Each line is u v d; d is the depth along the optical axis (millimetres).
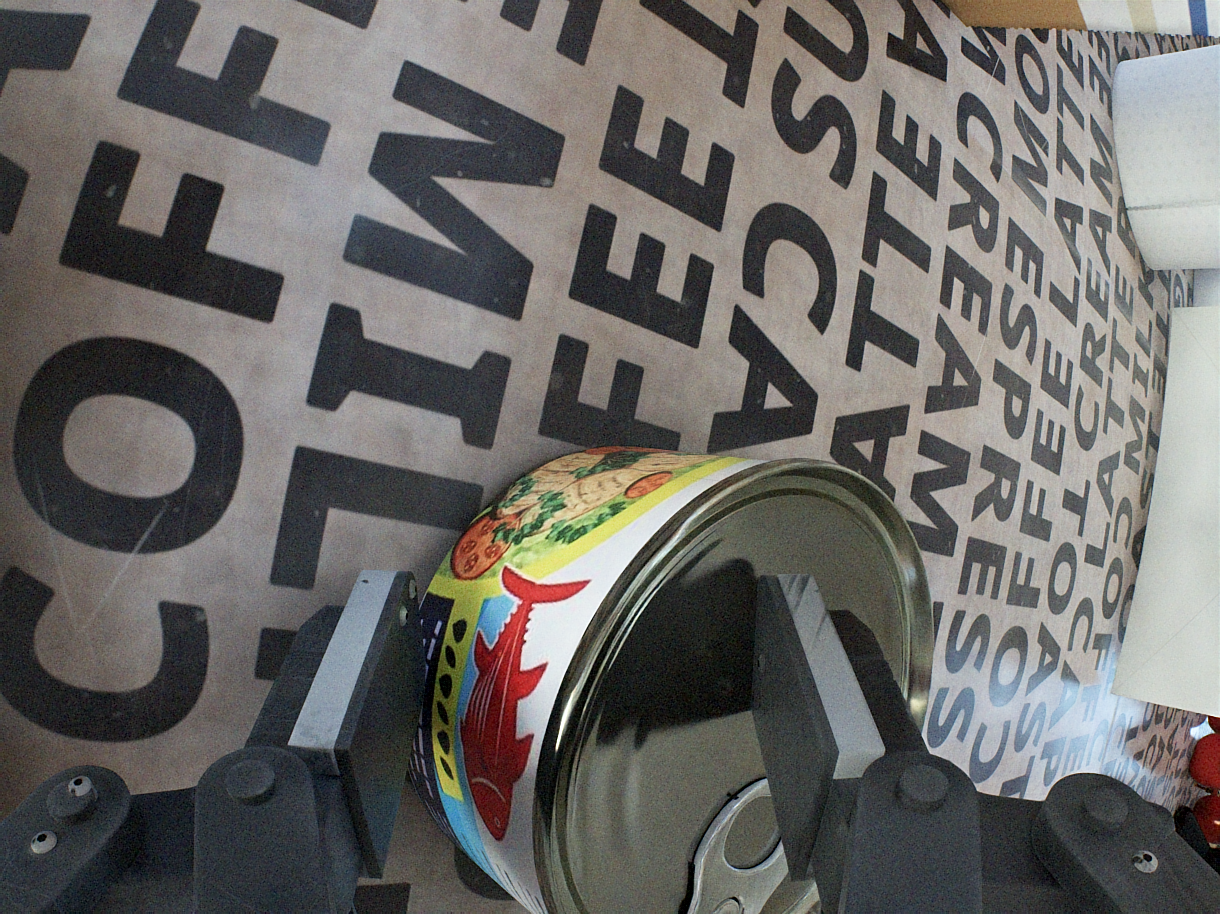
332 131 113
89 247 92
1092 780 70
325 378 116
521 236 135
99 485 96
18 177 84
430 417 128
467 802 107
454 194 127
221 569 108
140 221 96
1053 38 284
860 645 101
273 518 112
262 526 111
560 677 95
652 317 155
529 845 94
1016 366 260
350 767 77
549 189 138
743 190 169
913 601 142
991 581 259
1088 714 356
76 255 91
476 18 126
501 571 114
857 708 84
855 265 196
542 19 134
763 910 123
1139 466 373
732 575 111
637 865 104
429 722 115
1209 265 345
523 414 139
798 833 85
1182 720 552
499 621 108
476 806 105
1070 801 68
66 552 93
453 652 113
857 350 198
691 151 158
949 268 226
